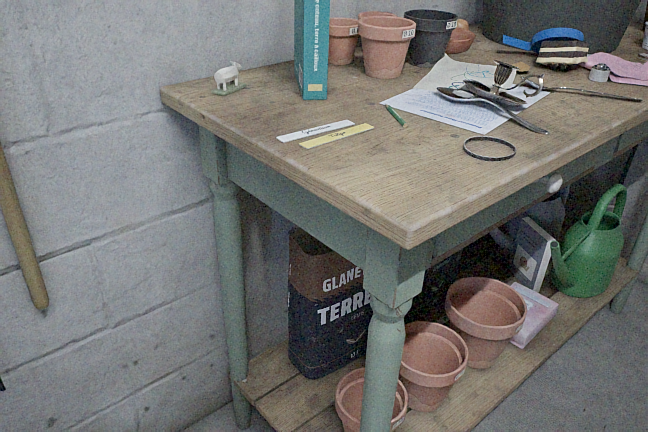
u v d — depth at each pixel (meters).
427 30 0.956
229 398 1.356
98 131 0.840
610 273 1.473
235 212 0.971
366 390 0.776
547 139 0.728
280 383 1.198
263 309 1.296
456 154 0.677
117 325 1.026
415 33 0.975
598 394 1.423
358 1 1.084
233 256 1.016
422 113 0.794
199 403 1.285
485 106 0.829
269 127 0.734
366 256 0.663
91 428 1.090
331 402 1.158
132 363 1.092
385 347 0.712
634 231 1.808
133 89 0.850
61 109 0.790
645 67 1.023
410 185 0.601
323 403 1.154
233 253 1.012
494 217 0.779
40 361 0.948
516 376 1.235
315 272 1.045
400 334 0.708
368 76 0.949
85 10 0.756
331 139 0.700
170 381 1.188
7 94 0.734
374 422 0.796
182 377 1.208
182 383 1.216
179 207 1.004
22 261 0.819
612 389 1.439
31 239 0.841
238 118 0.759
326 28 0.779
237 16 0.917
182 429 1.286
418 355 1.199
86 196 0.871
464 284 1.288
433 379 1.045
